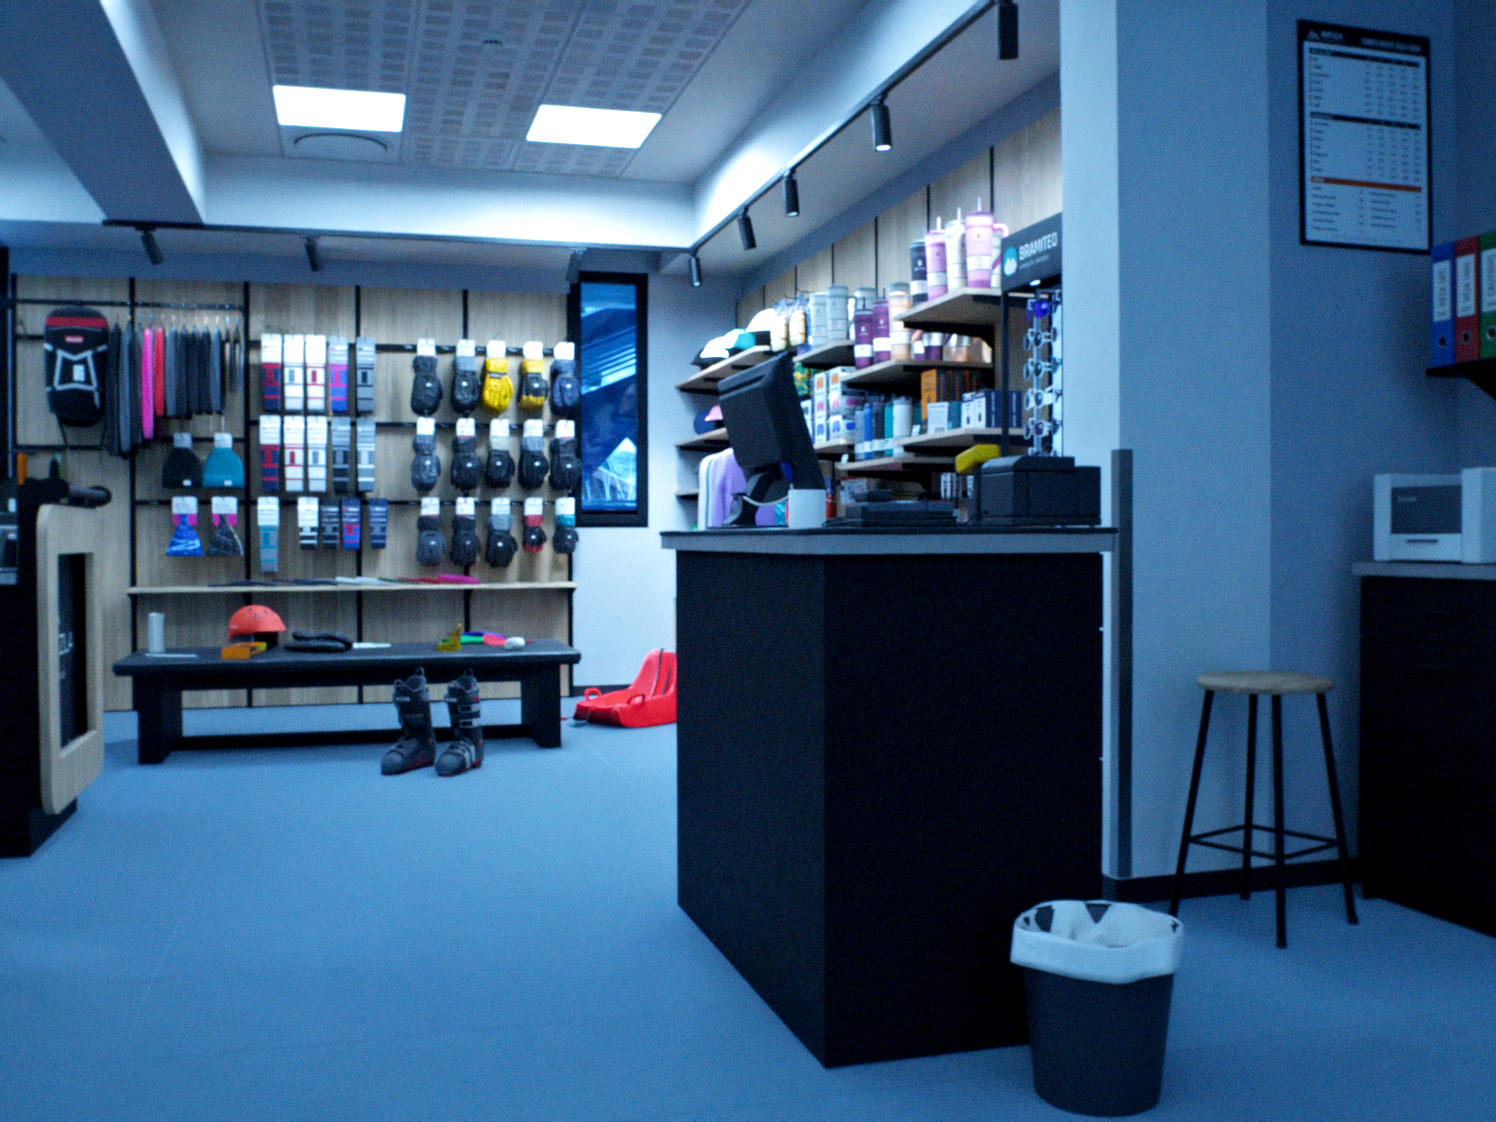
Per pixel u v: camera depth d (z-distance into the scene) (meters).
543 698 6.369
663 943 3.317
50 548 4.147
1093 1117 2.295
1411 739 3.461
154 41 5.258
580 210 7.743
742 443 3.372
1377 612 3.578
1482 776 3.235
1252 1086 2.414
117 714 7.633
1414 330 3.875
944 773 2.570
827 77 5.674
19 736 4.159
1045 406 4.855
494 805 5.041
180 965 3.126
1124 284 3.614
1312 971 3.054
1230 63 3.696
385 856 4.226
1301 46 3.744
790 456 3.108
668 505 8.645
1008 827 2.608
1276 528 3.755
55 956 3.181
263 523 7.715
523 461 8.123
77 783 4.510
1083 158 3.773
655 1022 2.771
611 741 6.627
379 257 8.044
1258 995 2.899
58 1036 2.662
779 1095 2.402
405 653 6.294
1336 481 3.808
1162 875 3.666
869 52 5.212
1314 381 3.783
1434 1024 2.703
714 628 3.255
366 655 6.189
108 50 4.549
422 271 8.210
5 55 4.569
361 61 5.814
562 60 5.837
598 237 7.774
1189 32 3.659
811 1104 2.362
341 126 6.748
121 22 4.493
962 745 2.579
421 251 7.887
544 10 5.271
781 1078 2.478
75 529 4.530
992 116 5.336
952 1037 2.583
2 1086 2.409
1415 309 3.875
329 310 8.022
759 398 3.135
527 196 7.661
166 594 7.800
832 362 6.315
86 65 4.690
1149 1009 2.286
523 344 8.336
